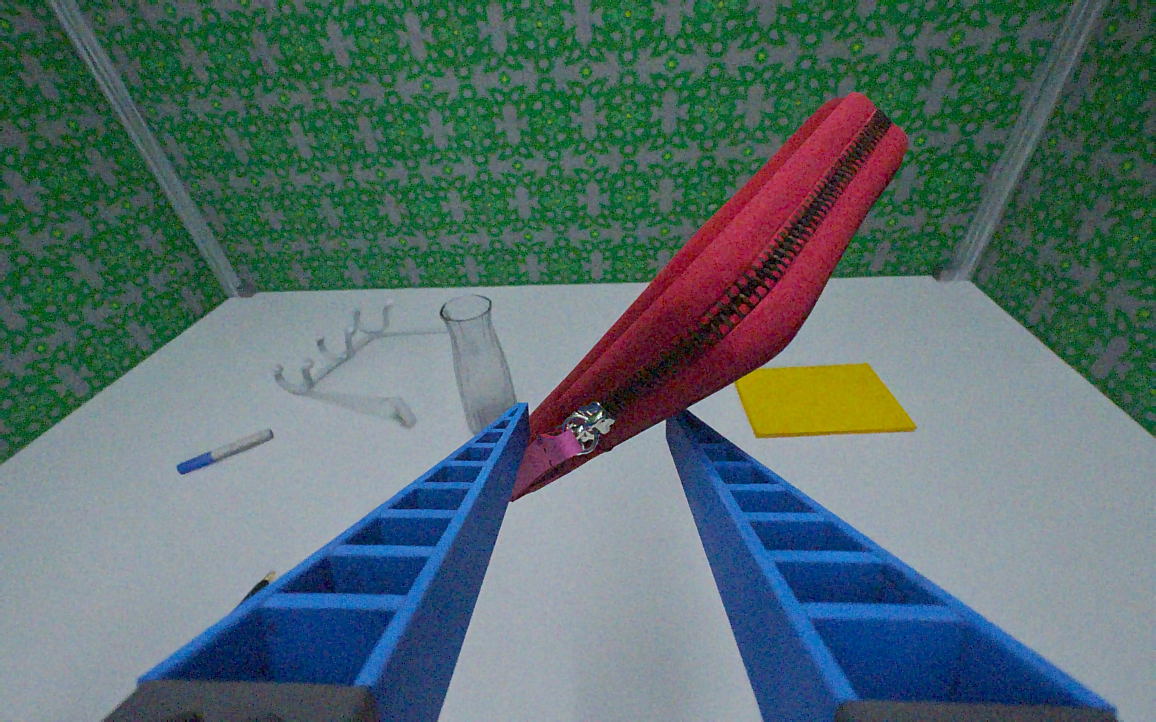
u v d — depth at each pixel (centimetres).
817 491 56.6
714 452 11.5
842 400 67.0
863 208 10.6
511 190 92.7
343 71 82.8
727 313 8.6
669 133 83.2
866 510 54.0
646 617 46.7
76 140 83.0
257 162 94.9
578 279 103.5
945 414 64.6
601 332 88.2
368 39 79.3
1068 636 42.3
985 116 76.5
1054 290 72.7
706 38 74.1
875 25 70.8
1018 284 79.5
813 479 58.0
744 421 66.8
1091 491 53.4
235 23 80.0
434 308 101.3
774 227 9.1
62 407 81.1
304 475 65.9
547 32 75.9
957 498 54.2
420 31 77.7
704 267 8.5
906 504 54.2
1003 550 48.9
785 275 8.7
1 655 49.3
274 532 58.7
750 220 8.9
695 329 8.9
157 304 97.1
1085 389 66.0
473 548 8.7
